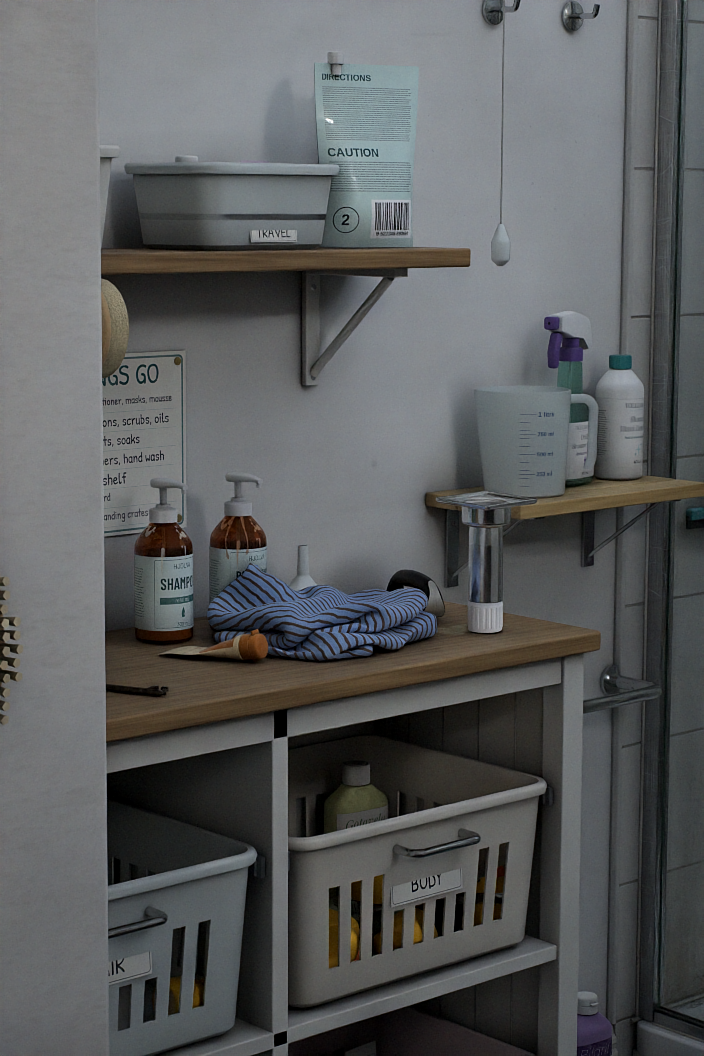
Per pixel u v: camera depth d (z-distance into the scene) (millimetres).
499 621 2636
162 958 2304
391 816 2858
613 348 3178
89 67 1590
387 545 2930
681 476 3292
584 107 3087
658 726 3273
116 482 2628
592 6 3076
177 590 2552
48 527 1609
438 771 2792
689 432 3294
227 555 2603
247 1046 2383
